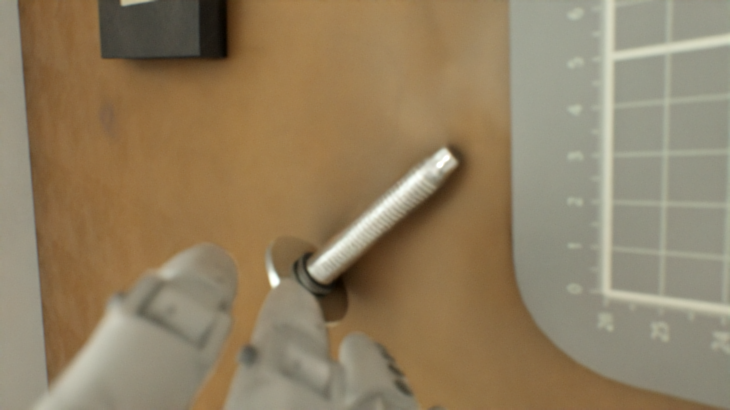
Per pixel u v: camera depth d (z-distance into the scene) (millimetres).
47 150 308
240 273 188
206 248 89
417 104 126
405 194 120
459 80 117
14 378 366
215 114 184
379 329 145
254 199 176
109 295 275
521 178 107
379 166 137
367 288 146
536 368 115
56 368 359
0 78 314
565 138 100
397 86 129
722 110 83
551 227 105
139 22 184
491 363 122
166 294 63
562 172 102
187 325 61
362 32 134
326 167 150
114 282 268
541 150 104
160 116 211
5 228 337
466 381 128
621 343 99
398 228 135
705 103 84
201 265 77
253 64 166
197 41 161
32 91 310
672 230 90
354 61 137
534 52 102
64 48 268
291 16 151
